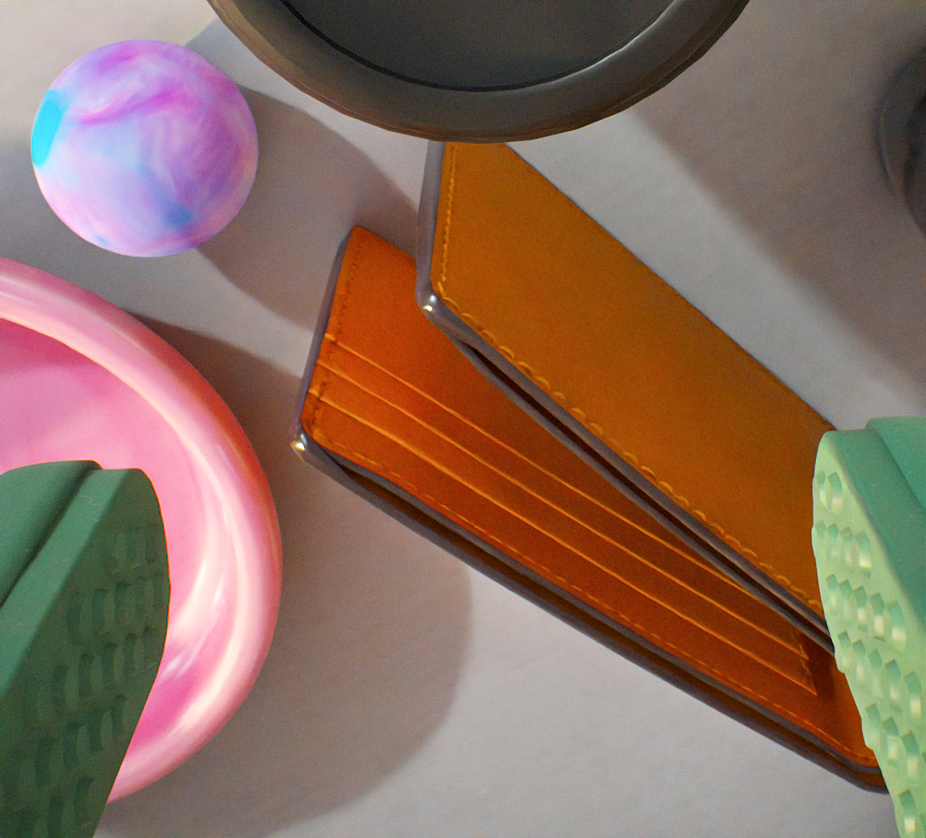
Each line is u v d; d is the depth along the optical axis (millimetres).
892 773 89
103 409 265
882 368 275
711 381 241
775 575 200
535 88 139
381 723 309
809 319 270
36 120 225
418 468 198
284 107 250
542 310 205
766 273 266
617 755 315
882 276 267
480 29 138
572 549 209
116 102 216
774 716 208
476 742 312
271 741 311
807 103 252
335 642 300
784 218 261
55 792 83
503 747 313
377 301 233
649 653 205
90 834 89
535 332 197
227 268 263
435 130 142
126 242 225
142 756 274
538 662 303
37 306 232
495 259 205
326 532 288
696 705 309
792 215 261
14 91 248
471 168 228
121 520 99
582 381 197
